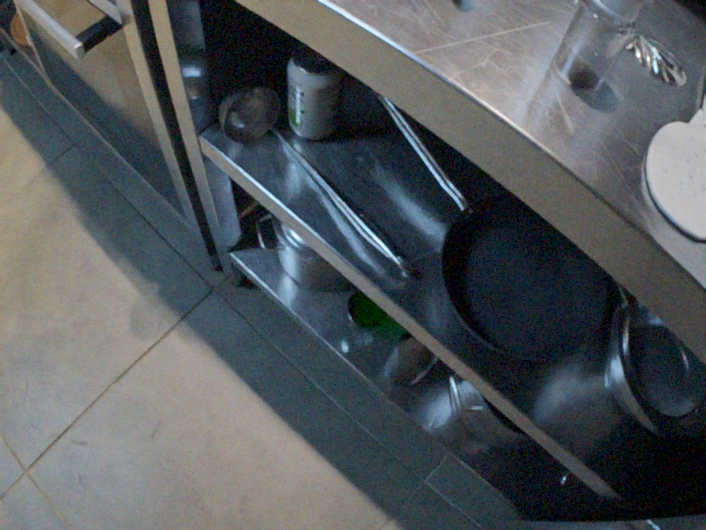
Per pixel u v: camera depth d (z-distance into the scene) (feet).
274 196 2.043
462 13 0.990
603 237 0.883
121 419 3.280
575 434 1.749
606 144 0.877
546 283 1.970
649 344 1.869
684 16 1.148
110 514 3.002
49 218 3.841
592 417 1.779
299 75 1.831
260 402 3.427
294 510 3.154
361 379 3.000
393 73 0.984
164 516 3.048
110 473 3.119
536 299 1.938
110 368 3.414
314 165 2.119
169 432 3.282
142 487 3.109
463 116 0.935
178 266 3.772
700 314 0.806
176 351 3.514
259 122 2.171
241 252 3.176
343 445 3.357
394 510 3.204
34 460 3.071
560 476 2.763
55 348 3.423
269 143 2.147
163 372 3.444
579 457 1.714
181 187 2.748
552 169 0.867
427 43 0.937
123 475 3.126
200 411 3.362
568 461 1.760
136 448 3.212
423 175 2.144
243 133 2.150
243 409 3.397
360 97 2.293
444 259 1.850
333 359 3.592
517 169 0.931
